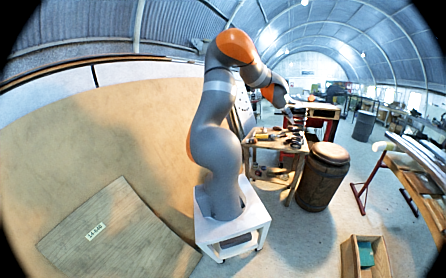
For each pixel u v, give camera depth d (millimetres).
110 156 472
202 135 369
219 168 368
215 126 407
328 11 2497
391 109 1975
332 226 781
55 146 236
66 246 174
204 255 794
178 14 1365
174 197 787
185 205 857
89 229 300
